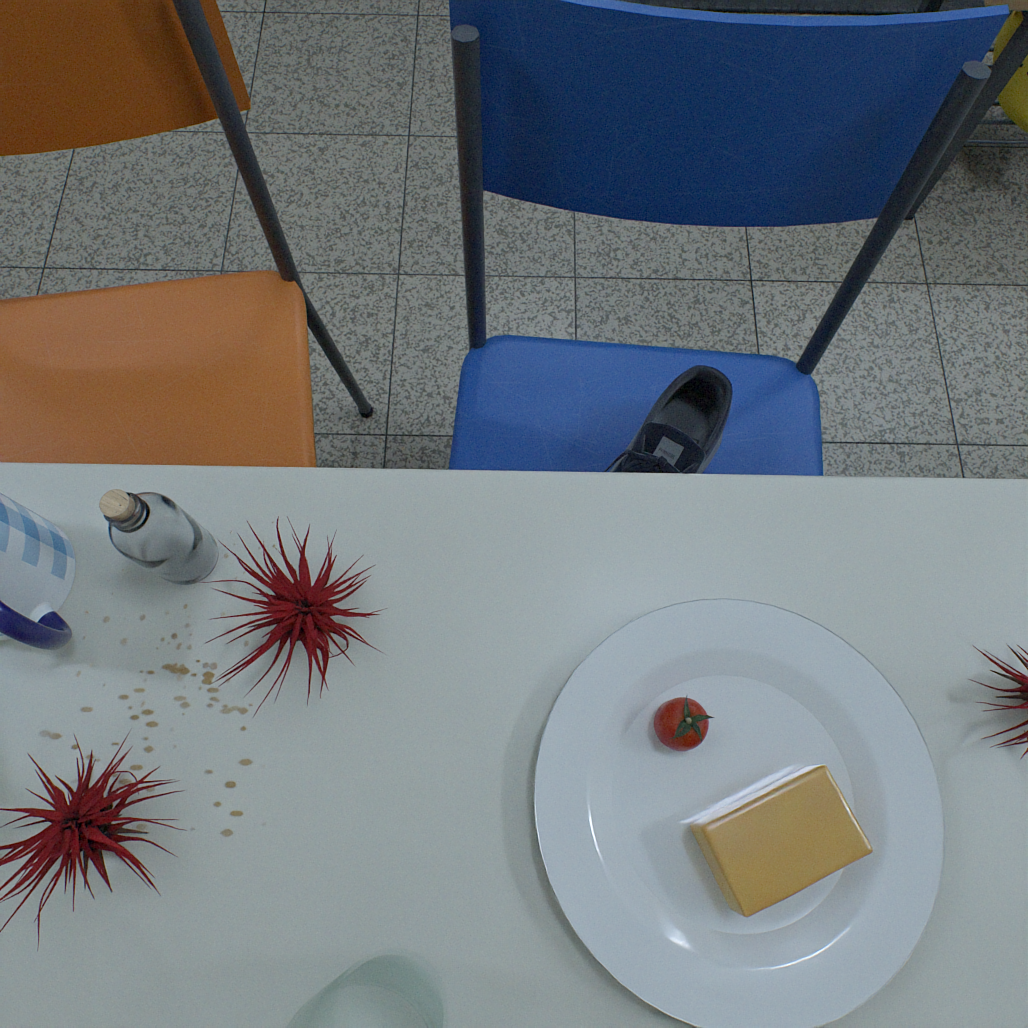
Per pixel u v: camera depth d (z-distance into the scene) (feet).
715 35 1.803
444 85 5.228
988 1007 1.365
